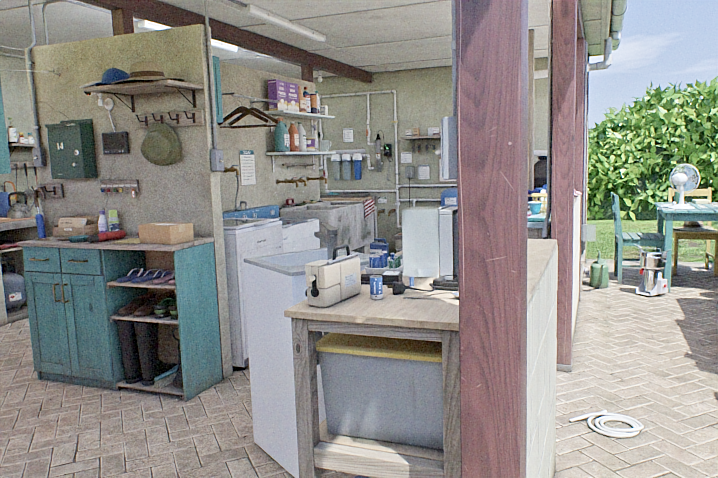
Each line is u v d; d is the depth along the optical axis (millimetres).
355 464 1469
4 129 5287
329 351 1512
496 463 1182
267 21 4333
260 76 5021
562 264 3416
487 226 1125
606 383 3292
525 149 1150
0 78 5240
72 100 3683
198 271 3302
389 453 1467
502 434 1169
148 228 3226
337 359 1522
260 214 4715
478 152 1112
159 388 3313
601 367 3538
